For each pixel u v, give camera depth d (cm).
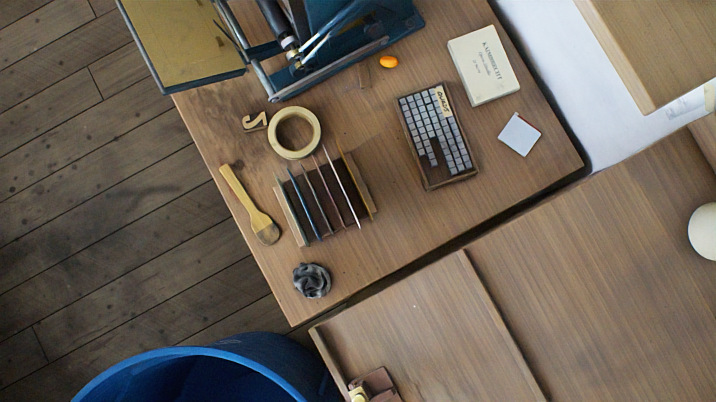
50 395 191.9
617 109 102.9
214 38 111.9
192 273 195.8
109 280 195.7
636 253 80.6
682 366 79.5
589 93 109.4
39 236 197.5
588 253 82.4
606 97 104.4
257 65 117.5
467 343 87.8
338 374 92.0
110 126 201.4
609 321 82.0
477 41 122.0
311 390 133.2
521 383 85.8
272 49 118.1
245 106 123.8
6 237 197.6
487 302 85.5
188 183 199.0
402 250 120.3
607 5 46.5
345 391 91.8
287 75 122.4
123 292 195.3
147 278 195.7
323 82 124.2
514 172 121.8
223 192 121.9
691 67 45.9
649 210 79.9
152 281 195.6
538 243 84.3
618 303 81.6
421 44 124.9
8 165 200.3
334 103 123.7
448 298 88.3
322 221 117.9
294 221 117.9
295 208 118.2
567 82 115.4
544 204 83.9
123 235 197.3
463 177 119.2
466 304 87.6
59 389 192.0
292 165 122.4
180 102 124.0
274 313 194.2
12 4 206.7
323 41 108.7
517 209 149.2
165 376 164.3
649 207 79.9
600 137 114.1
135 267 196.1
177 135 200.9
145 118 201.6
